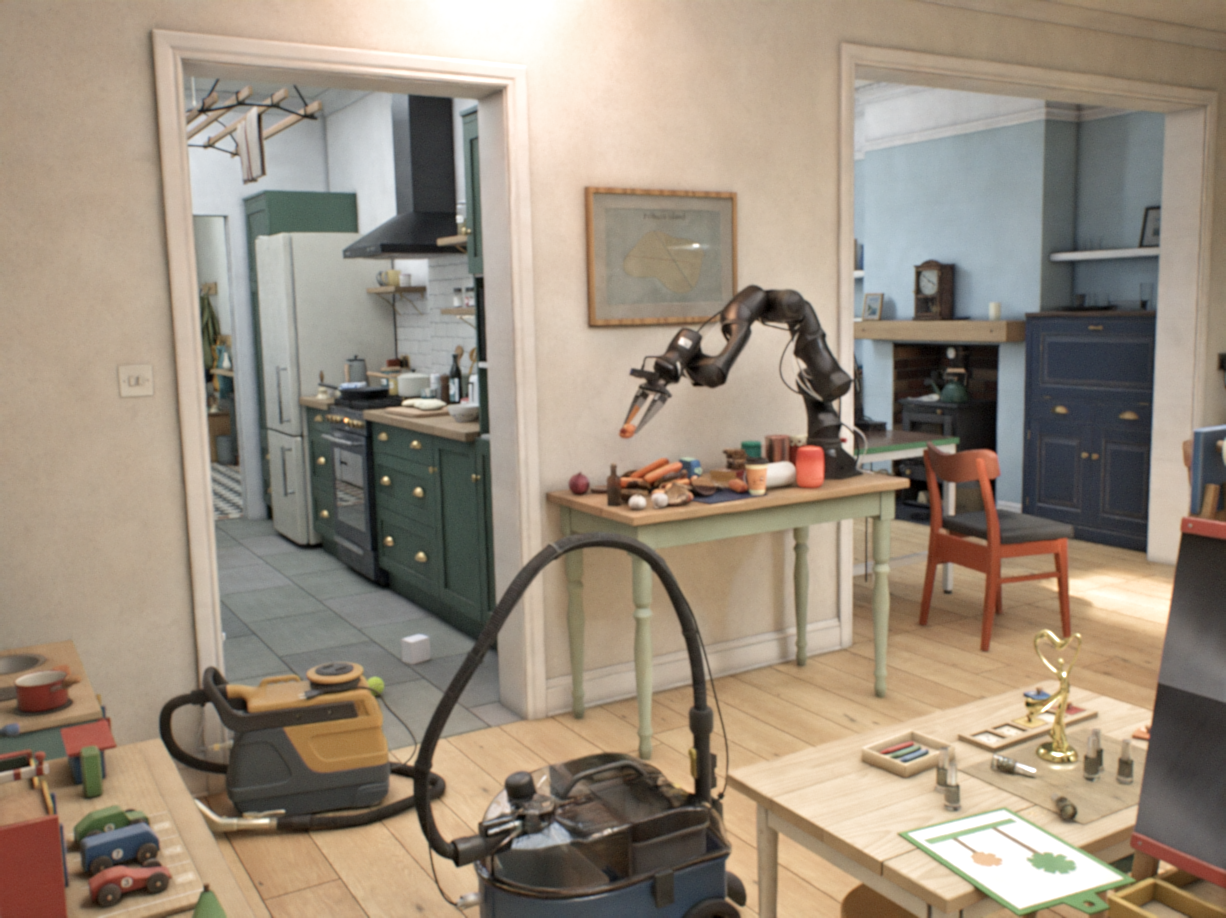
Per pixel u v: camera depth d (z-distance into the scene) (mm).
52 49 2917
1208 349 5665
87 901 1679
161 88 3040
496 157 3656
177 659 3231
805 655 4334
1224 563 1705
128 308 3072
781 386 4273
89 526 3076
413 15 3398
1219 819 1671
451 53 3472
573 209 3743
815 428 3896
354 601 5462
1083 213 6732
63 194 2963
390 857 2896
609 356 3870
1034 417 6651
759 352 4203
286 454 6706
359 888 2744
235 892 1718
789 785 2100
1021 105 6686
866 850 1845
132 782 2104
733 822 3047
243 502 7705
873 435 5398
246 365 7536
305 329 6520
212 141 5281
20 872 1546
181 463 3183
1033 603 5148
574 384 3811
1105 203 6601
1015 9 4698
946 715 2433
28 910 1557
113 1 2979
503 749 3587
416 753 3571
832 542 4487
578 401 3825
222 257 10687
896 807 1999
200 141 7248
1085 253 6487
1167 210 5661
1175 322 5675
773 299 3743
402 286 6260
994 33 4669
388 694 4126
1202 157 5483
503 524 3857
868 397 8004
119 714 3165
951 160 7175
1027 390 6674
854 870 1928
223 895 1710
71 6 2930
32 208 2930
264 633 4951
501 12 3542
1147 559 5930
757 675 4242
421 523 5100
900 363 7797
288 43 3200
